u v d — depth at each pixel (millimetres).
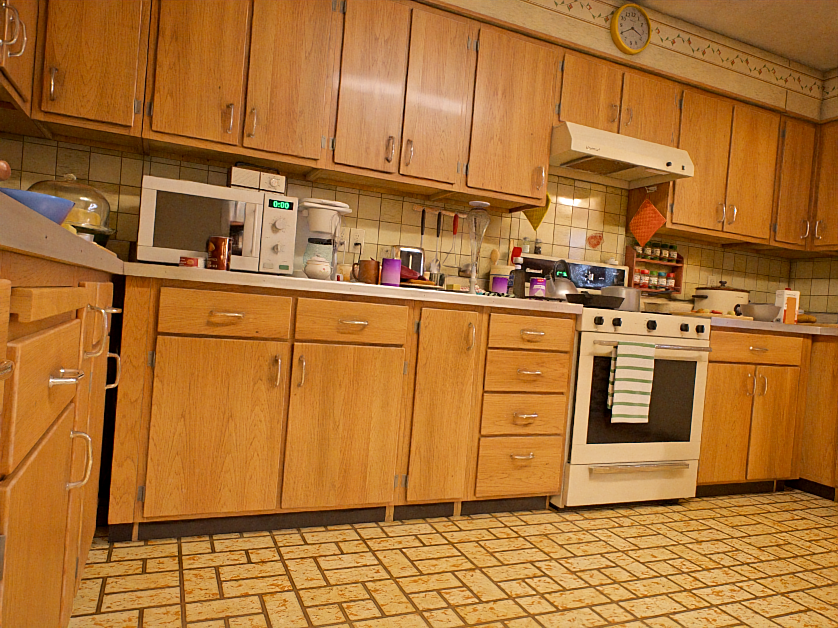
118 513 1855
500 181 2669
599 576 1964
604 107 2882
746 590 1949
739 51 3216
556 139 2755
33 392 719
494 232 3026
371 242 2766
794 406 3098
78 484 1073
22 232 524
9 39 1602
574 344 2534
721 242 3624
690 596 1872
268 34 2238
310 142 2320
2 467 632
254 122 2195
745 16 2960
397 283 2210
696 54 3092
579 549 2180
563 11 2750
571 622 1653
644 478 2676
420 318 2230
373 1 2395
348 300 2122
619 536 2346
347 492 2137
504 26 2647
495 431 2374
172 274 1854
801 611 1832
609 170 3109
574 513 2578
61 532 1048
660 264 3449
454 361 2286
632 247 3338
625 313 2587
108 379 2075
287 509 2068
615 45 2880
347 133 2377
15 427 639
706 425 2846
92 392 1384
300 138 2303
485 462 2362
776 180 3418
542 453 2471
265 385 2002
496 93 2640
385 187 2758
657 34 2981
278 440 2029
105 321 1186
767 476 3039
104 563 1775
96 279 1445
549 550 2148
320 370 2076
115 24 2034
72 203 939
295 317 2049
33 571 808
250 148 2246
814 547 2401
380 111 2428
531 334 2422
